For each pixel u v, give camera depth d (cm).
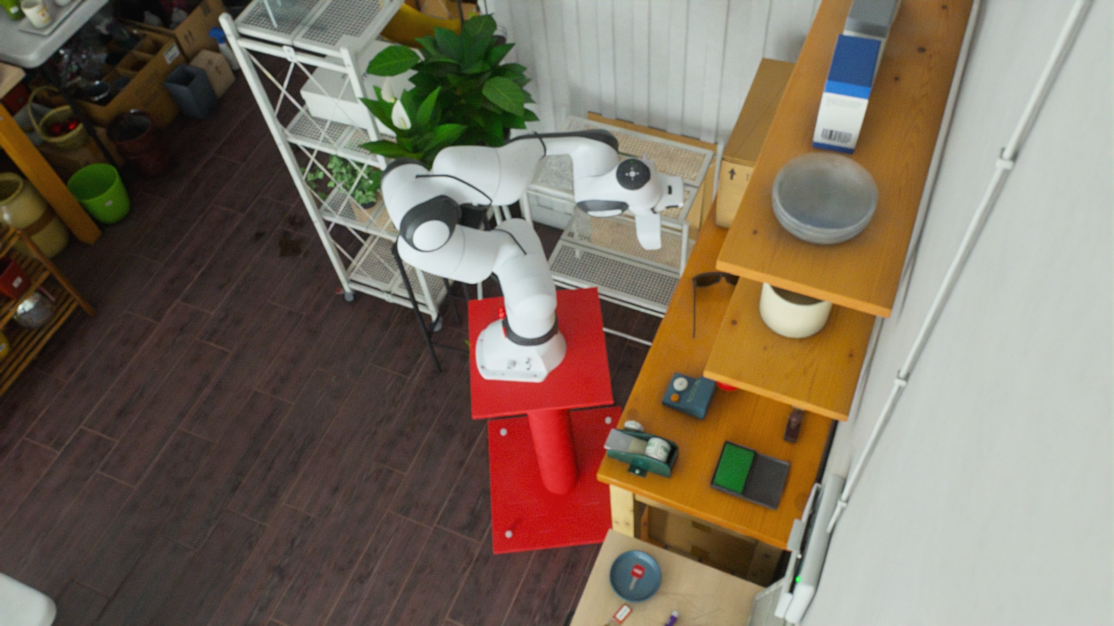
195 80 385.5
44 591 283.2
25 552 291.0
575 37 268.7
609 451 195.0
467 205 179.3
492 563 277.9
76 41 334.8
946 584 42.2
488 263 187.2
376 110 227.3
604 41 265.3
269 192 372.0
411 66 234.2
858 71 124.4
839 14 150.8
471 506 288.8
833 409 143.1
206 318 338.1
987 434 43.3
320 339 329.1
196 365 326.6
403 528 286.3
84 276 353.8
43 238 349.1
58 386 325.8
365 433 306.2
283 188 372.7
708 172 290.4
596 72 277.4
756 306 155.0
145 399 320.1
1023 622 29.2
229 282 347.0
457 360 319.9
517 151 177.9
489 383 222.1
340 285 342.3
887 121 136.4
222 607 276.3
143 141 364.1
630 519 215.0
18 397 324.4
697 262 225.3
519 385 221.2
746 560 238.9
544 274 193.2
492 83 233.3
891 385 100.6
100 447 310.5
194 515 293.9
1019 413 38.3
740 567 244.7
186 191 375.6
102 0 336.2
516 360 219.0
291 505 293.5
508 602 270.9
